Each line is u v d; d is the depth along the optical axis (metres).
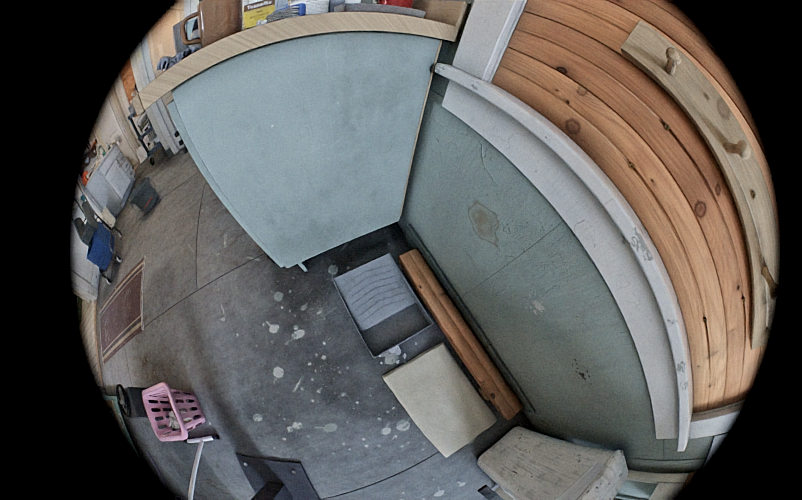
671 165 0.107
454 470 0.513
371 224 0.825
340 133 0.397
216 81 0.118
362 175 0.562
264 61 0.155
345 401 0.607
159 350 0.319
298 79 0.228
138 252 0.425
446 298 0.811
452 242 0.675
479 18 0.189
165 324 0.412
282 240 0.570
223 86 0.136
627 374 0.234
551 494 0.178
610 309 0.268
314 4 0.141
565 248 0.329
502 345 0.655
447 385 0.718
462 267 0.685
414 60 0.310
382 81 0.329
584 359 0.347
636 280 0.200
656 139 0.112
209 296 0.610
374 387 0.664
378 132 0.457
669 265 0.149
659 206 0.147
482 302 0.664
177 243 0.630
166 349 0.355
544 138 0.235
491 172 0.412
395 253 0.963
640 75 0.079
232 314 0.624
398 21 0.193
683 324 0.122
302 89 0.251
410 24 0.206
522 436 0.537
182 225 0.687
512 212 0.412
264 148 0.302
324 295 0.794
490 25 0.188
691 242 0.106
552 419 0.512
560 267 0.354
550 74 0.194
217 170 0.250
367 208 0.717
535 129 0.239
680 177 0.100
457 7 0.194
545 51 0.171
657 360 0.159
